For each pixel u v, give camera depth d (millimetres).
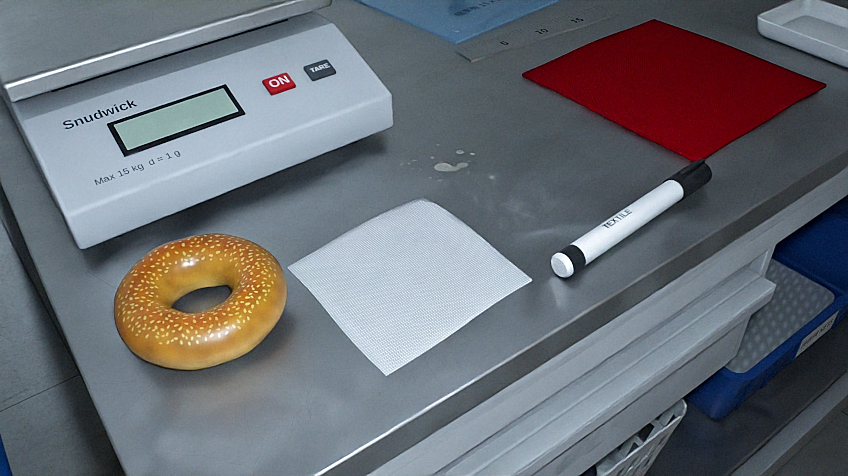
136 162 495
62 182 475
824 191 617
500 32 765
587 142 589
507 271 470
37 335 907
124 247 505
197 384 406
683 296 544
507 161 571
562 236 497
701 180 520
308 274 474
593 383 541
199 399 398
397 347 422
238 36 593
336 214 525
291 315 447
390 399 394
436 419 398
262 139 525
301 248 497
